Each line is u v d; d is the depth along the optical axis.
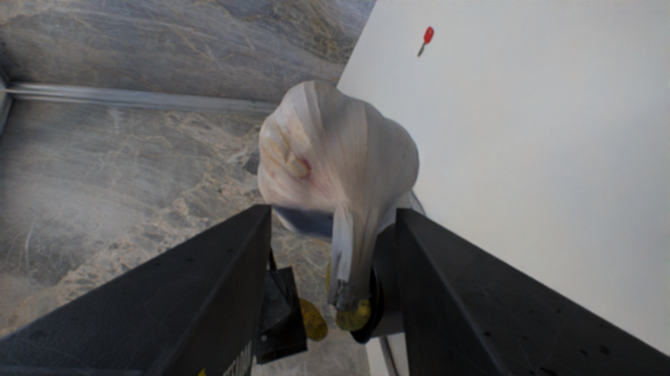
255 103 0.905
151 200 0.730
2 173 0.658
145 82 0.789
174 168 0.780
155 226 0.709
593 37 0.300
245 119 0.906
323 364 0.693
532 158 0.359
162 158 0.781
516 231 0.377
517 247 0.376
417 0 0.558
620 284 0.279
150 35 0.681
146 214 0.714
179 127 0.832
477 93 0.433
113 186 0.717
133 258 0.668
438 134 0.507
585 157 0.307
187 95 0.847
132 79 0.774
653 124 0.258
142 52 0.714
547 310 0.053
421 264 0.077
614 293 0.284
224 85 0.840
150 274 0.060
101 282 0.631
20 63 0.685
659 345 0.253
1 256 0.598
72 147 0.726
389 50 0.645
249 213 0.097
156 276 0.060
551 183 0.338
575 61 0.315
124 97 0.788
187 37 0.700
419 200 0.552
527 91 0.364
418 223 0.094
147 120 0.812
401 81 0.604
